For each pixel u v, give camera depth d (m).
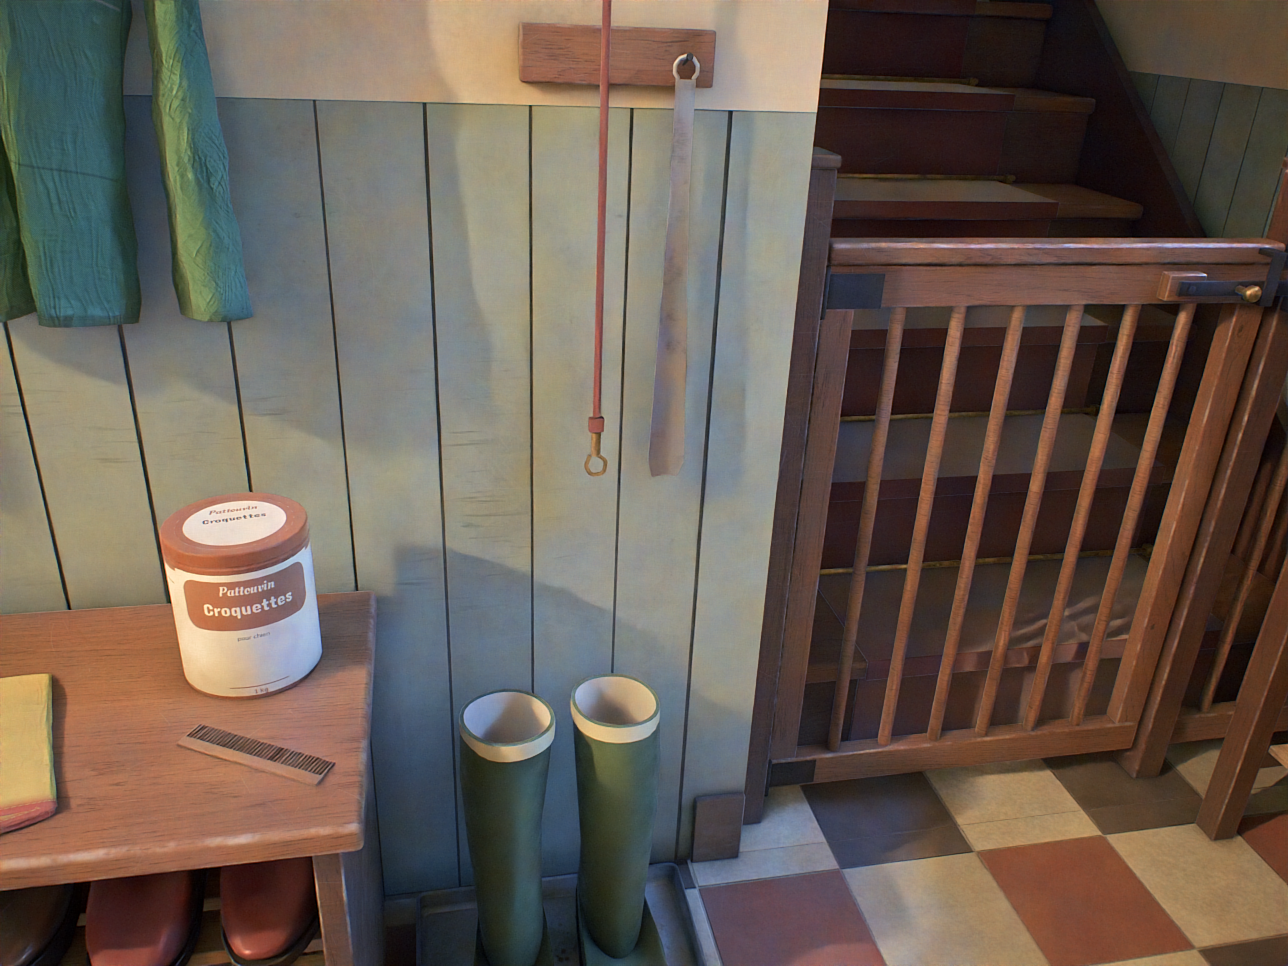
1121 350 1.283
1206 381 1.339
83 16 0.776
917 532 1.339
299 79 0.910
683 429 1.095
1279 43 1.788
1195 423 1.362
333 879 0.852
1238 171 1.893
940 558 1.795
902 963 1.269
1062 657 1.602
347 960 0.893
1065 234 2.105
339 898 0.862
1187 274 1.229
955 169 2.241
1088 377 1.977
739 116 1.001
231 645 0.918
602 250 0.974
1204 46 1.959
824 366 1.202
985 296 1.205
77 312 0.837
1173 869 1.429
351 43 0.906
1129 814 1.524
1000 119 2.213
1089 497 1.367
